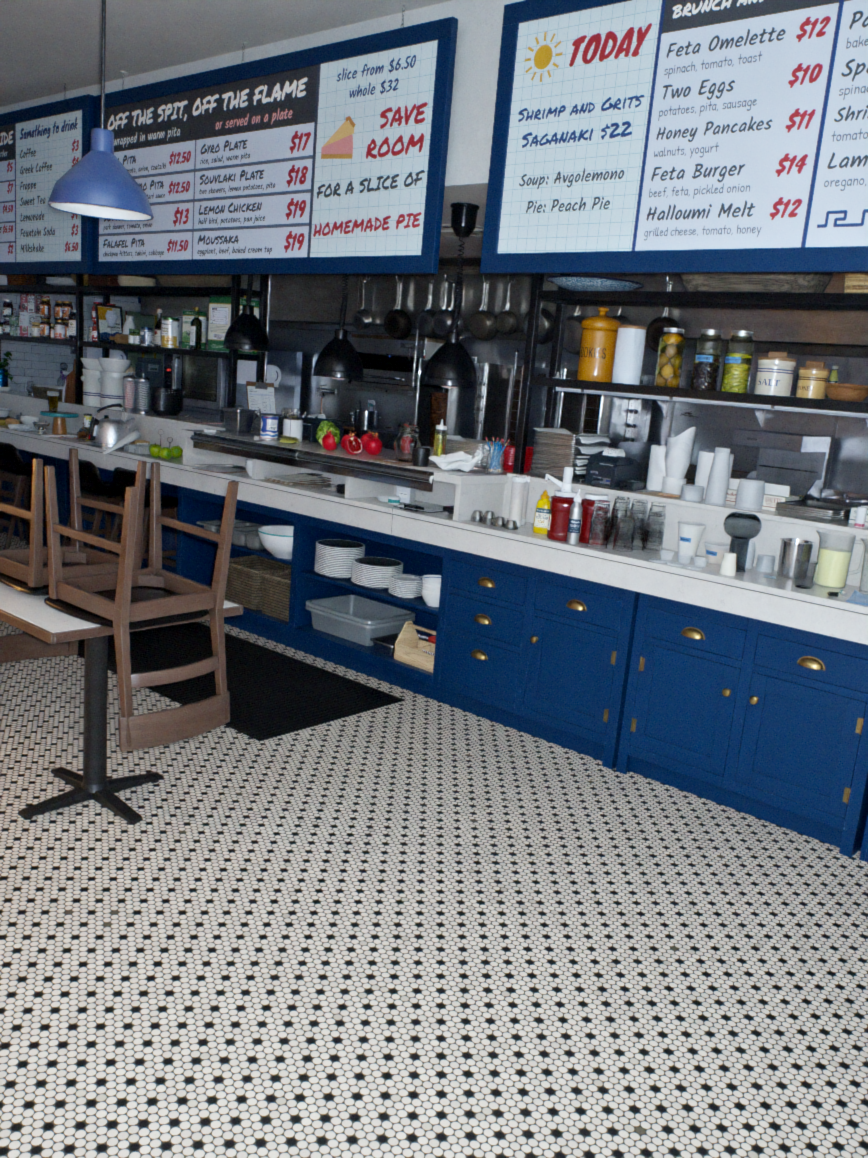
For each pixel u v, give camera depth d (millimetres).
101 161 2958
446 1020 2437
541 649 4330
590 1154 2049
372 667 5118
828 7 3028
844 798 3511
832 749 3530
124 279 6787
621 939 2866
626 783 4018
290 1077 2196
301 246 4692
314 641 5324
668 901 3106
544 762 4167
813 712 3562
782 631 3598
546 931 2874
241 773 3792
